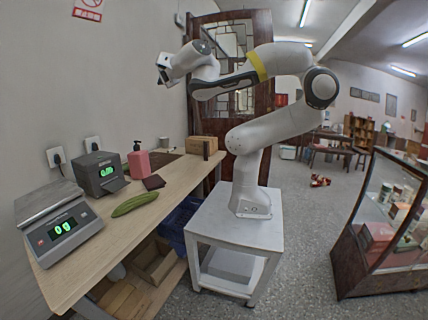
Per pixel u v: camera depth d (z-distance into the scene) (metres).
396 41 0.998
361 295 0.434
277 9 1.849
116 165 0.579
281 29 2.607
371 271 0.358
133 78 0.896
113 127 0.827
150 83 1.057
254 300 0.582
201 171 0.770
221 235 0.526
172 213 1.338
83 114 0.627
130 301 0.456
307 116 0.391
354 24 1.169
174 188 0.605
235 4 1.906
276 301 0.660
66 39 0.399
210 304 0.699
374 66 2.549
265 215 0.607
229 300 0.720
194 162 0.900
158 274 0.642
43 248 0.184
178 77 0.531
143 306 0.484
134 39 0.802
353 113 3.536
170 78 0.556
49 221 0.240
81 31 0.453
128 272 0.724
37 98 0.373
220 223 0.590
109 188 0.504
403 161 0.331
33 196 0.282
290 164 3.007
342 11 1.185
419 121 2.110
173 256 0.768
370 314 0.283
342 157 3.385
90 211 0.338
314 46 3.038
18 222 0.168
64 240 0.236
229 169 1.758
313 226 1.276
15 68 0.228
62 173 0.514
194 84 0.458
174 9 1.065
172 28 1.128
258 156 0.597
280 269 0.901
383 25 0.890
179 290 0.795
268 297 0.702
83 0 0.355
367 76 2.978
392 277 0.291
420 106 1.930
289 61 0.336
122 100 0.854
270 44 0.348
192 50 0.397
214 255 0.779
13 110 0.274
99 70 0.649
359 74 3.123
